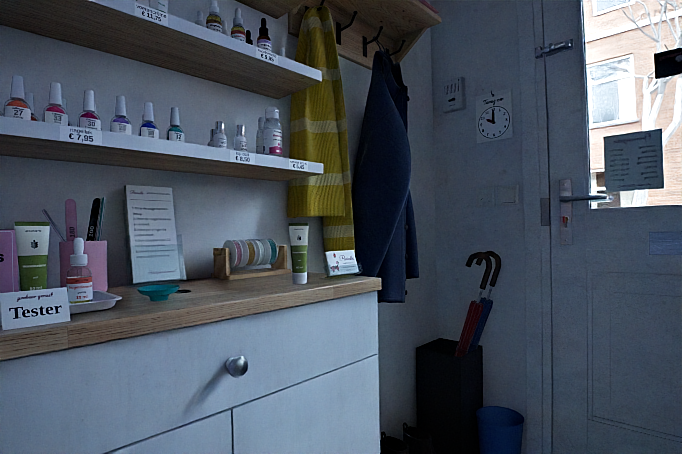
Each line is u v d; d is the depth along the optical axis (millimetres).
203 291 741
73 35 756
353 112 1418
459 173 1733
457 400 1506
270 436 693
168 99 935
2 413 427
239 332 652
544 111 1486
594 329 1388
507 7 1574
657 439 1249
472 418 1567
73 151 691
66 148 666
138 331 526
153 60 883
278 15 1152
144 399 540
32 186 740
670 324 1233
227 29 1053
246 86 1059
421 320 1718
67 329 466
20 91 607
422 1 1347
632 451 1297
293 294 721
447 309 1780
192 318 581
